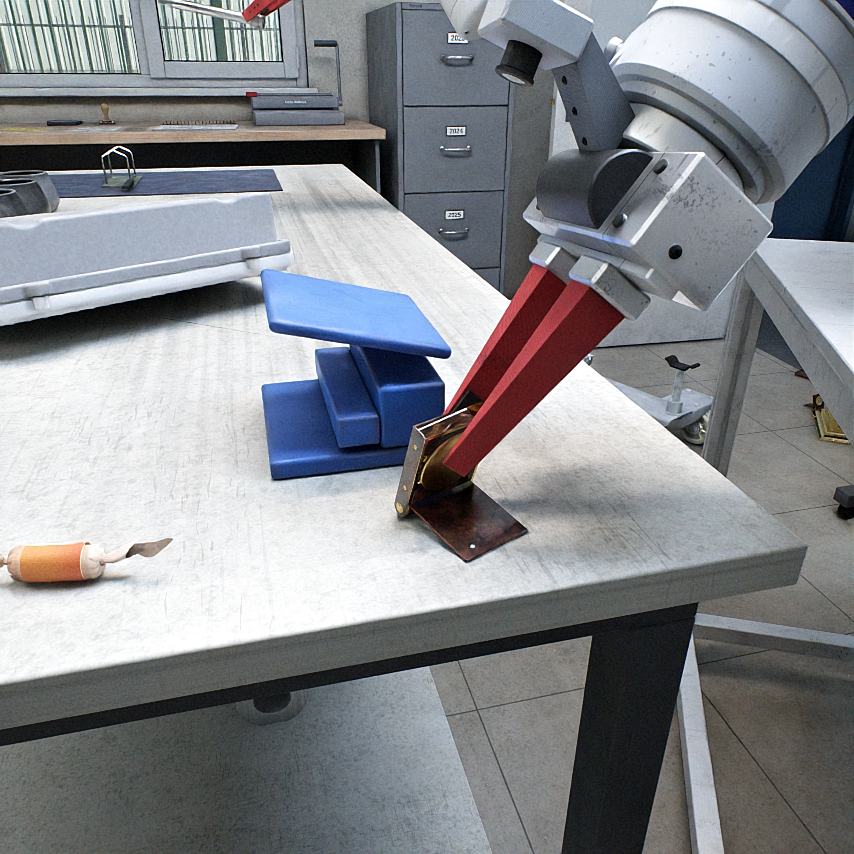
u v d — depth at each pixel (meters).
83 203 1.202
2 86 2.911
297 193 1.310
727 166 0.292
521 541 0.346
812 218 4.216
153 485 0.391
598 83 0.289
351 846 0.826
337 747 0.947
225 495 0.382
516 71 0.285
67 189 1.320
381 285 0.755
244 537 0.348
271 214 0.668
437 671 1.465
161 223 0.601
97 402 0.487
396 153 2.795
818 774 1.255
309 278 0.454
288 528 0.355
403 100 2.694
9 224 0.527
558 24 0.273
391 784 0.898
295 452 0.400
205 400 0.491
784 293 0.848
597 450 0.429
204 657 0.284
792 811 1.192
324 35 3.073
